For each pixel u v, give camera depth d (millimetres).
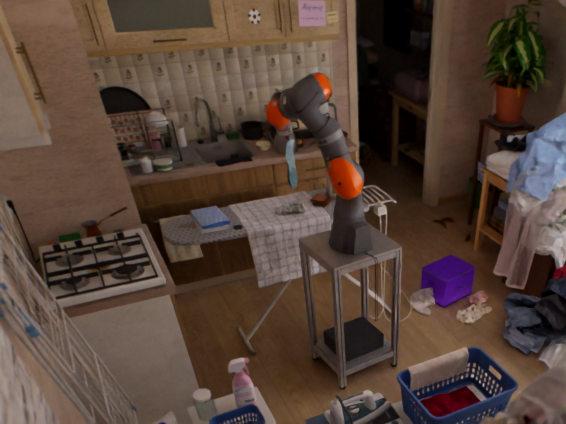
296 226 3166
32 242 2822
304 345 3757
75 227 2876
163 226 3078
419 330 3928
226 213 3220
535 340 3653
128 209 2948
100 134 2671
